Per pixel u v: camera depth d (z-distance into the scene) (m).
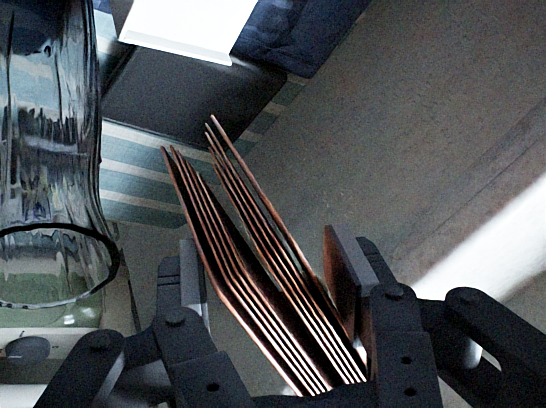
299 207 0.548
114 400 0.133
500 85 0.415
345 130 0.523
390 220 0.466
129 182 0.517
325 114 0.546
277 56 0.461
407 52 0.486
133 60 0.399
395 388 0.111
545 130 0.364
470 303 0.141
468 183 0.403
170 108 0.444
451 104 0.444
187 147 0.509
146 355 0.136
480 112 0.424
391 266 0.435
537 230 0.391
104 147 0.475
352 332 0.161
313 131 0.554
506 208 0.356
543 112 0.372
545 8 0.398
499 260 0.407
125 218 0.553
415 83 0.474
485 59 0.428
